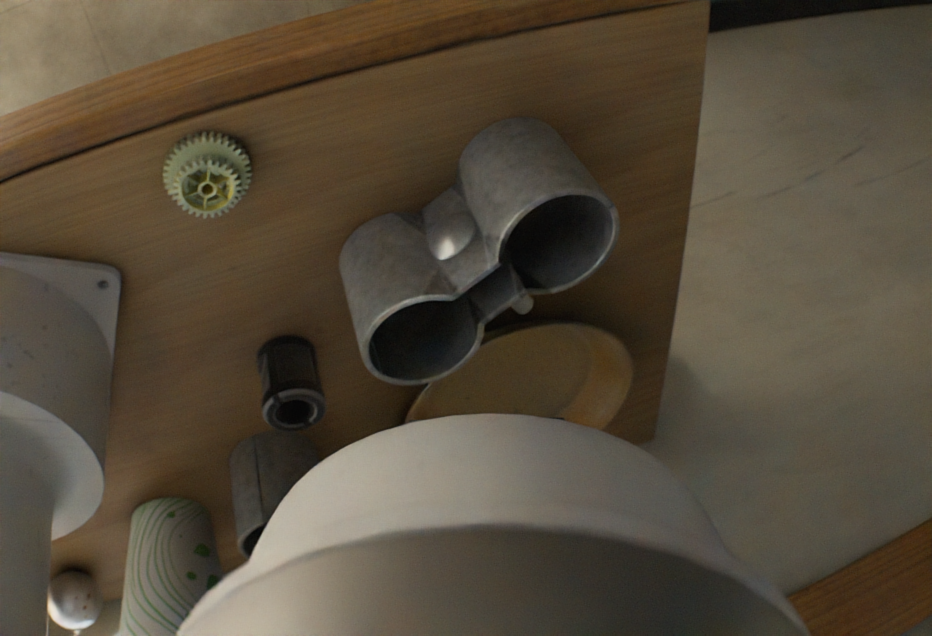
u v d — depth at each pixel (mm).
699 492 506
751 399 559
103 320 309
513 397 441
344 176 303
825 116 848
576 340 420
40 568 229
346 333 368
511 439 97
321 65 266
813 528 469
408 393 415
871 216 700
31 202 264
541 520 56
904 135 803
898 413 524
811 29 1040
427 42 272
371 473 94
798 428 532
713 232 710
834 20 1063
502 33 279
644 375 475
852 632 393
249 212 301
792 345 592
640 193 360
